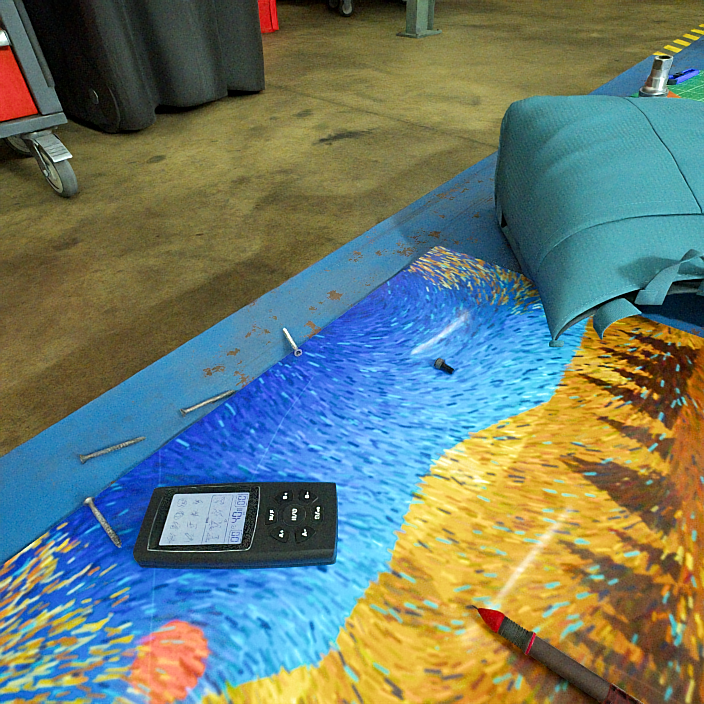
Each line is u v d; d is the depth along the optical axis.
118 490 0.364
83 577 0.316
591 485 0.353
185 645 0.284
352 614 0.293
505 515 0.338
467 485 0.356
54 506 0.361
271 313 0.528
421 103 1.670
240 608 0.298
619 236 0.433
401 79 1.922
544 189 0.502
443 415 0.407
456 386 0.431
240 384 0.448
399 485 0.358
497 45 2.333
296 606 0.298
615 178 0.463
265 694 0.265
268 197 1.150
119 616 0.298
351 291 0.553
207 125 1.577
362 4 3.588
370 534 0.331
